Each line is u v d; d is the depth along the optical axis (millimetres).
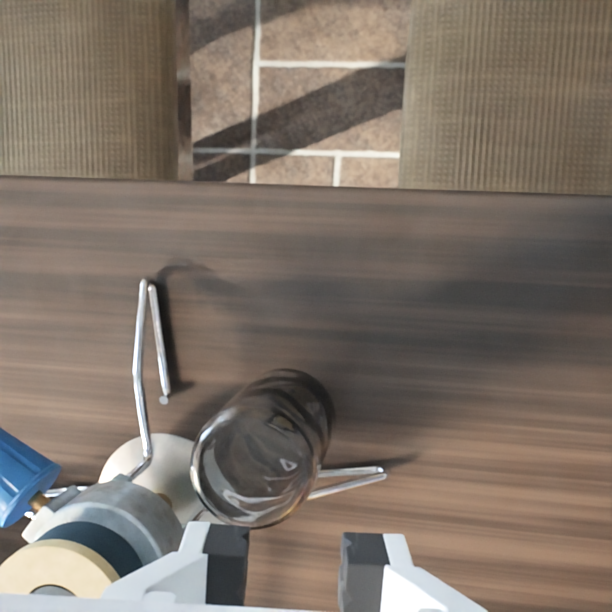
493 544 295
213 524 158
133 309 310
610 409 281
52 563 200
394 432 297
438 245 286
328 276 295
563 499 288
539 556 292
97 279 312
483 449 291
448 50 547
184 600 139
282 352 301
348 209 290
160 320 306
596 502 286
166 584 133
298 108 1042
